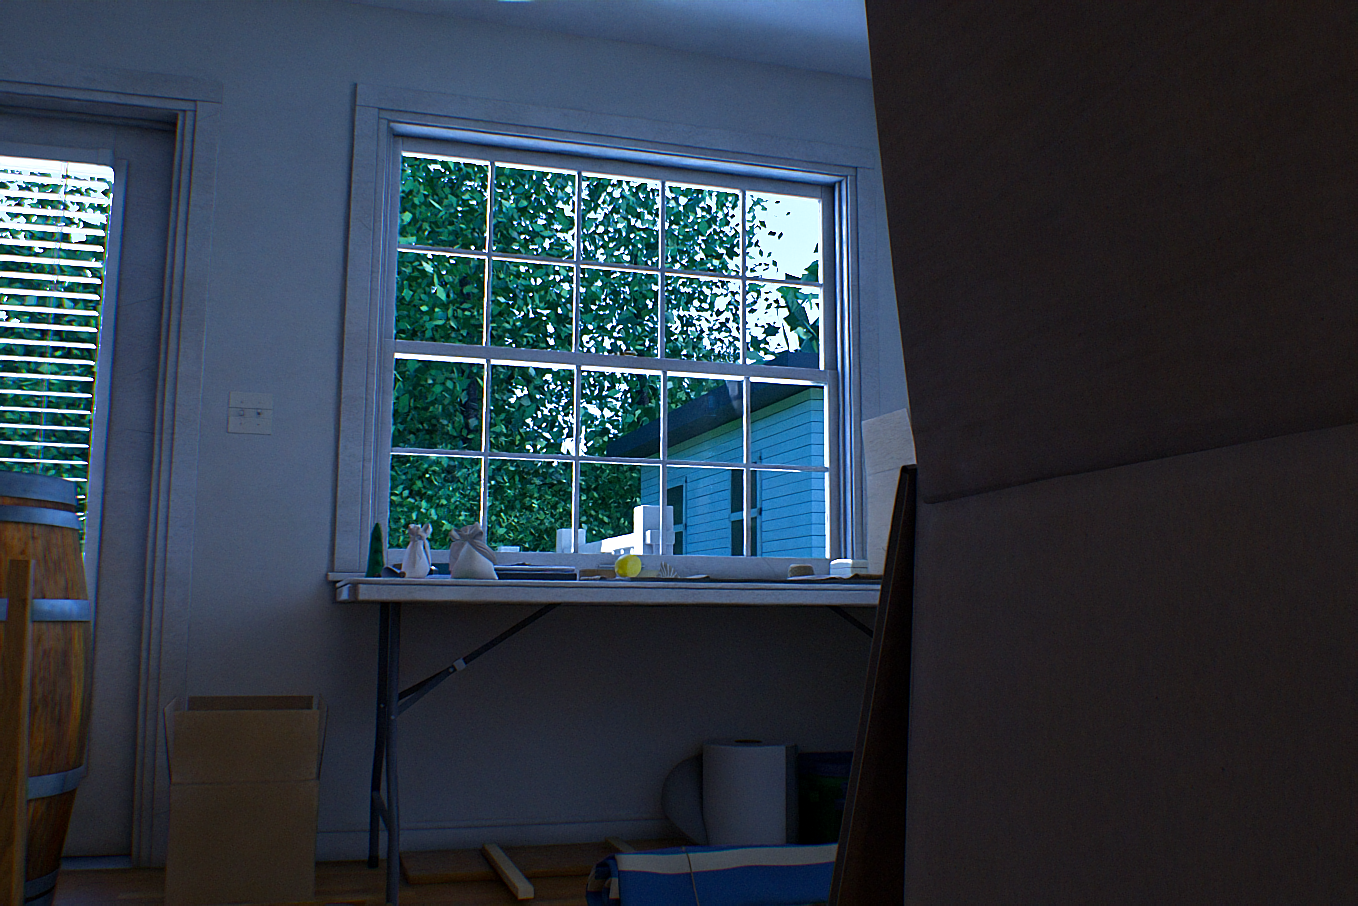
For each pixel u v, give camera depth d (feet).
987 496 0.972
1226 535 0.716
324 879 9.663
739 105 12.532
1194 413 0.744
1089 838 0.817
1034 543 0.900
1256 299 0.694
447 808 10.743
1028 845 0.881
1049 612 0.877
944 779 0.999
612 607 11.436
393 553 11.069
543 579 9.945
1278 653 0.673
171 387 10.467
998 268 0.940
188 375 10.501
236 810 8.048
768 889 8.612
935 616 1.037
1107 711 0.809
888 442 10.512
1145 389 0.785
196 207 10.703
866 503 12.310
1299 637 0.659
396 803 8.511
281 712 8.200
